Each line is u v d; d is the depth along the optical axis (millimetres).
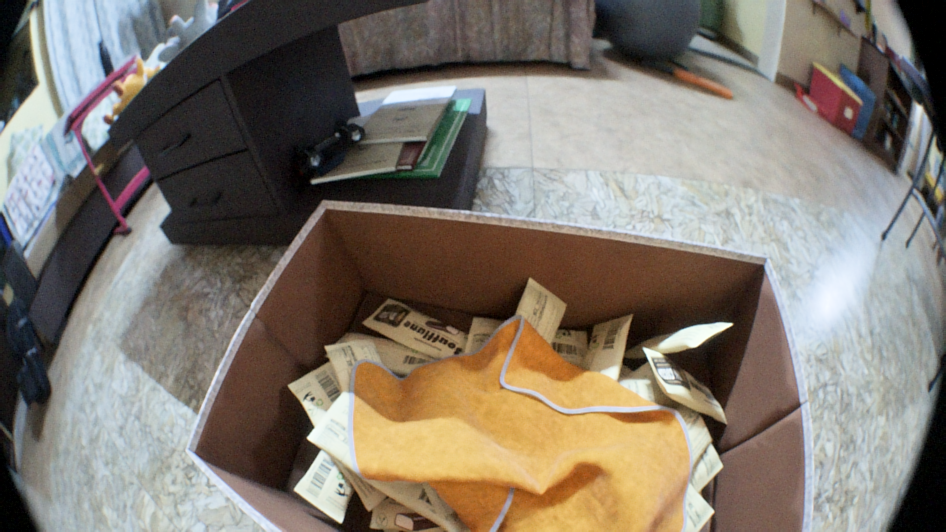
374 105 774
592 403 279
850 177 537
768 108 885
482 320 418
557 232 302
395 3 261
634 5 870
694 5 780
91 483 201
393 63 1185
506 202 597
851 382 199
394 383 331
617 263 305
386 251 401
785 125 783
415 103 649
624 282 320
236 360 253
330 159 511
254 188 471
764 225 470
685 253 266
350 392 281
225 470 213
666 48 963
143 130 422
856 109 644
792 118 842
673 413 237
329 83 590
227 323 491
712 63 1268
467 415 278
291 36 287
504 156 702
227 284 560
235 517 269
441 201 465
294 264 333
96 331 521
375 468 217
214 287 560
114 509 195
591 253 307
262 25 274
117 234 954
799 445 120
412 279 429
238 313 504
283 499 250
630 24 945
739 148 663
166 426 349
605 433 252
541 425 280
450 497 216
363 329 452
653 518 172
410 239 371
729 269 257
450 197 468
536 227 304
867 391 161
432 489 237
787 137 716
